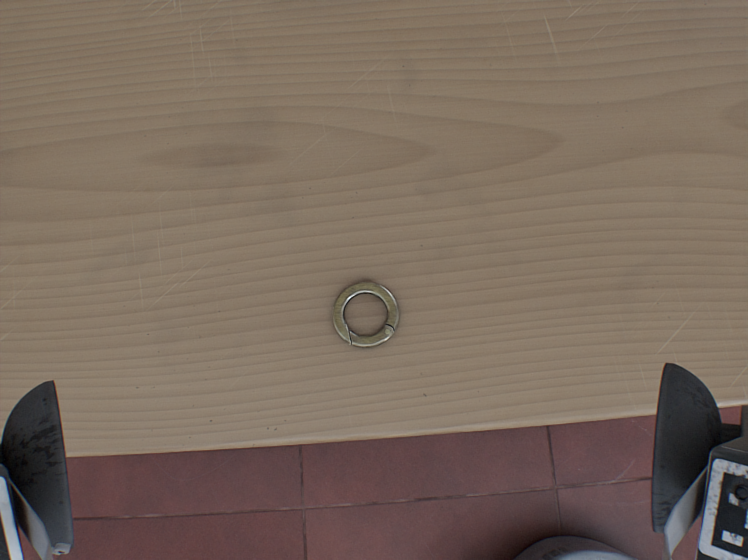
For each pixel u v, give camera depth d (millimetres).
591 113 373
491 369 335
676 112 372
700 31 387
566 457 1047
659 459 120
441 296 345
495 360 336
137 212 362
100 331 344
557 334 339
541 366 334
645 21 390
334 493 1040
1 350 342
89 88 384
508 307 343
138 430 330
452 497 1036
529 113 373
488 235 354
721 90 376
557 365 334
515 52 385
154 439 328
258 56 387
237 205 362
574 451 1050
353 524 1027
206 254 354
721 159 364
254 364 338
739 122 370
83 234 359
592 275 347
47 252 357
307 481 1046
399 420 329
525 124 372
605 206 357
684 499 102
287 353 339
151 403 333
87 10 400
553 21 390
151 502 1041
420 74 382
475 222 356
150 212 362
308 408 331
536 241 353
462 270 349
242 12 396
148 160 370
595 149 367
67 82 386
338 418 329
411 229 356
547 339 338
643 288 344
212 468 1054
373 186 363
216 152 371
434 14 393
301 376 336
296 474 1050
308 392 333
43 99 383
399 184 363
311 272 350
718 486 104
